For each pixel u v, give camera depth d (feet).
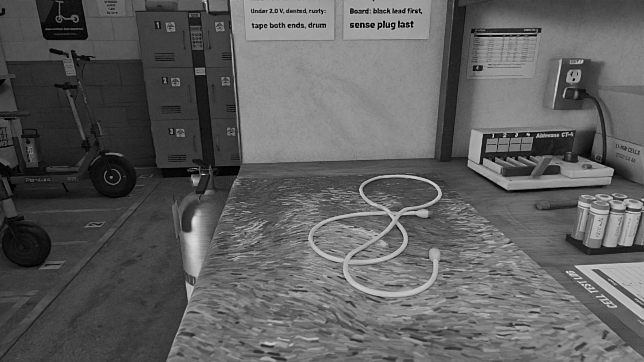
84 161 10.827
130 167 10.925
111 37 12.609
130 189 11.033
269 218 2.285
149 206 10.498
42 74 12.799
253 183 2.860
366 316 1.456
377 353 1.282
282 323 1.426
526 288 1.612
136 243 8.548
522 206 2.423
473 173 3.039
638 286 1.622
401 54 3.187
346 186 2.777
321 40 3.110
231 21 3.062
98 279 7.247
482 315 1.455
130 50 12.769
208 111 12.042
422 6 3.076
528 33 3.203
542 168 2.610
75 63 10.365
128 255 8.063
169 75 11.587
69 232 9.082
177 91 11.744
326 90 3.233
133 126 13.521
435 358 1.260
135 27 12.569
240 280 1.688
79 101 13.140
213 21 11.220
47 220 9.717
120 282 7.149
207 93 11.875
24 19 12.272
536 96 3.377
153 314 6.292
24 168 10.658
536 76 3.323
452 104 3.196
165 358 5.407
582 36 3.247
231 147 12.387
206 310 1.493
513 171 2.686
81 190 11.707
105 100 13.190
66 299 6.685
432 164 3.273
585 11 3.187
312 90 3.225
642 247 1.883
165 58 11.432
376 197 2.575
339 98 3.261
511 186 2.612
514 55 3.250
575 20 3.203
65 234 8.987
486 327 1.393
